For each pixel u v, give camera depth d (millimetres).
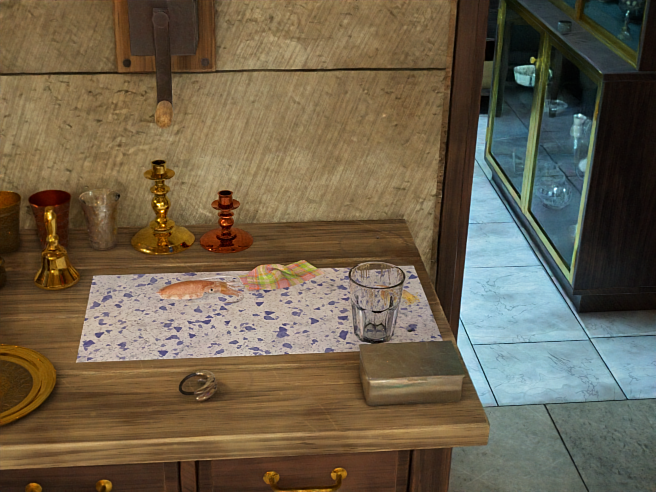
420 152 1986
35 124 1875
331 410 1444
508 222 4020
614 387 3011
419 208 2045
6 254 1847
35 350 1565
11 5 1774
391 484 1507
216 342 1597
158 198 1859
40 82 1843
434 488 1517
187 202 1981
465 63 1917
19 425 1396
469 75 1929
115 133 1900
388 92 1924
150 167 1939
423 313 1691
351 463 1481
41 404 1440
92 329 1622
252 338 1609
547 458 2706
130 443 1371
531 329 3297
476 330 3284
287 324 1650
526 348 3193
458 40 1895
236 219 2009
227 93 1892
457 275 2211
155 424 1405
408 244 1920
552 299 3476
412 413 1442
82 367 1526
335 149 1964
